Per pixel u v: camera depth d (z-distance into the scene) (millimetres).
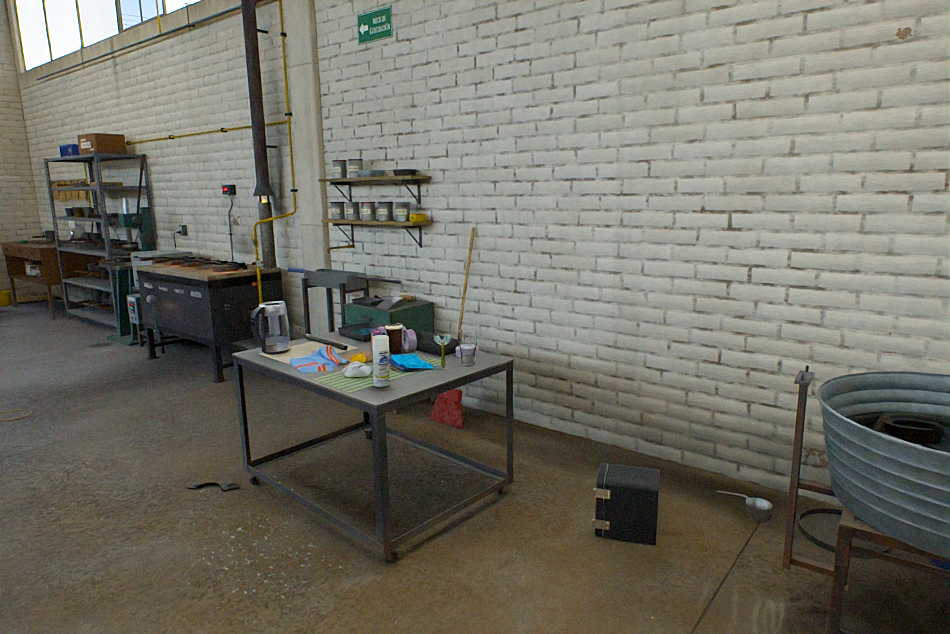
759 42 2736
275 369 2755
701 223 3023
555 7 3328
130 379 4983
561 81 3373
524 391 3887
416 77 4028
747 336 2979
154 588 2336
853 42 2520
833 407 2071
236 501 2984
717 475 3170
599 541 2597
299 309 5277
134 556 2545
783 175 2766
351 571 2420
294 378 2667
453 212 4015
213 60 5478
